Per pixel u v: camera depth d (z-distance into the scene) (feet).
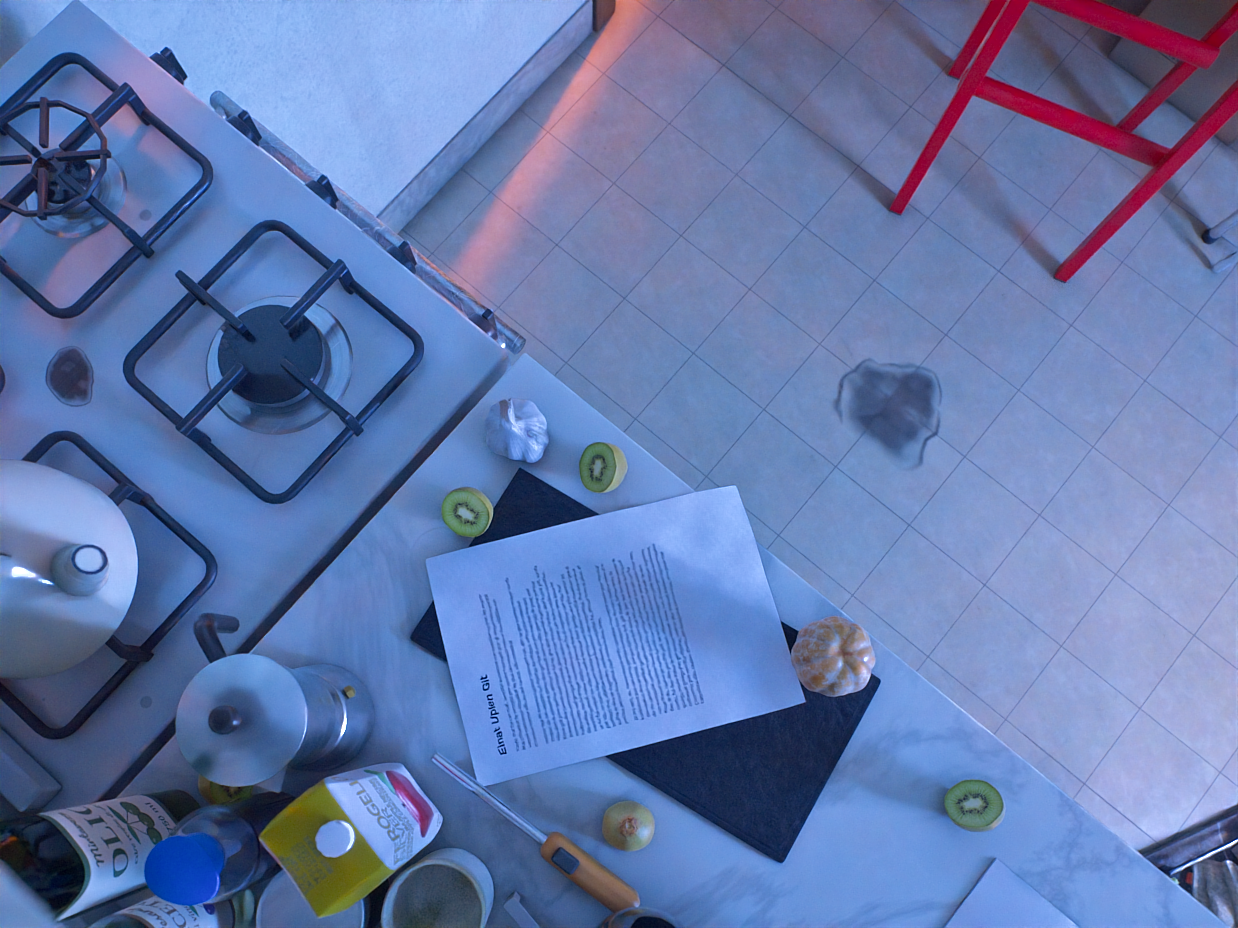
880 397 5.436
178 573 2.284
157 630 2.206
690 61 5.813
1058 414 5.425
